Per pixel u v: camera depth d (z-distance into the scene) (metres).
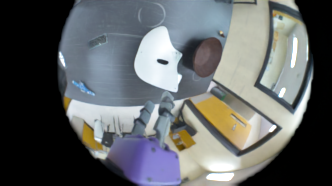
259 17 0.505
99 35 0.088
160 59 0.227
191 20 0.223
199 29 0.256
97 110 0.599
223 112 1.650
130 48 0.161
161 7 0.156
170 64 0.218
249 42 0.731
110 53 0.129
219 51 0.321
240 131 0.972
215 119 1.408
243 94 0.786
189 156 1.405
